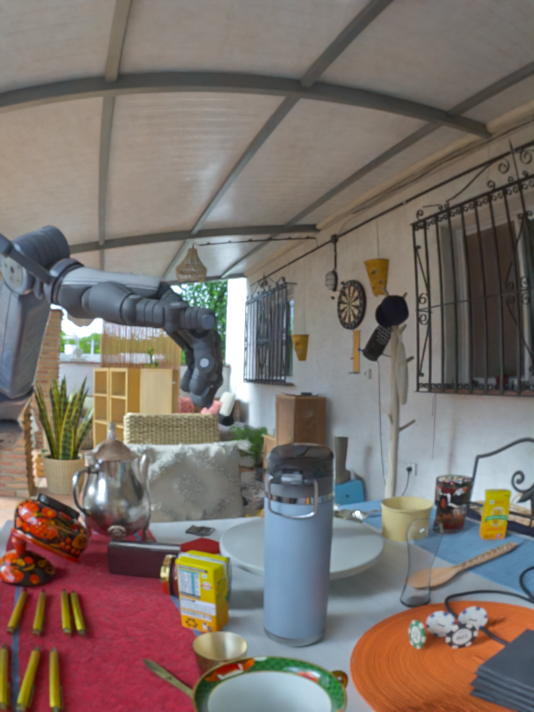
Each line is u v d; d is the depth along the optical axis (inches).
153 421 66.76
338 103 77.18
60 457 137.75
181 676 14.49
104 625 17.86
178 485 61.14
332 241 164.90
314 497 17.21
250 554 24.58
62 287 18.33
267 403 229.95
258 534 28.24
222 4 42.55
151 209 125.68
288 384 198.74
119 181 99.04
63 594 19.63
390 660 15.27
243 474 67.15
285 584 17.60
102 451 28.62
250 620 20.36
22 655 13.25
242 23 47.87
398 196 127.21
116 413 114.84
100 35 43.11
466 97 73.13
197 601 18.71
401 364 96.87
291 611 17.47
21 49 39.19
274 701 10.42
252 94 70.32
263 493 116.75
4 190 82.59
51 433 140.38
